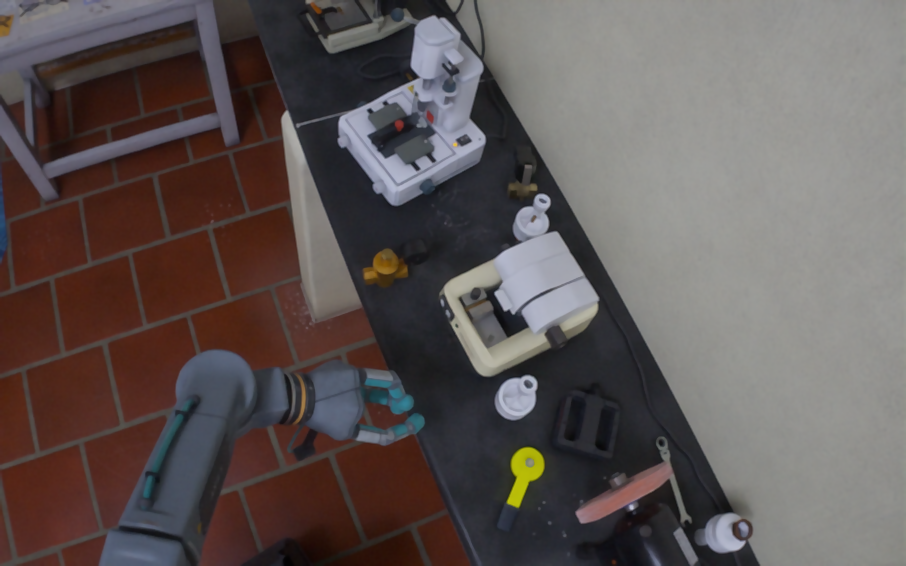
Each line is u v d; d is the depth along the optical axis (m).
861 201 0.585
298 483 1.616
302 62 1.226
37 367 1.624
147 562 0.413
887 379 0.608
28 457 1.511
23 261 1.758
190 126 1.896
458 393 0.968
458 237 1.094
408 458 1.693
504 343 0.931
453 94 0.979
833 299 0.656
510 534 0.881
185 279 1.824
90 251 1.812
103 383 1.642
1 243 1.768
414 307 1.022
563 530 0.894
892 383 0.603
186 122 1.895
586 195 1.097
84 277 1.771
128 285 1.785
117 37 1.482
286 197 2.005
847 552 0.717
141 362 1.689
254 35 2.310
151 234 1.872
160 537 0.435
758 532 0.892
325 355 1.792
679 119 0.814
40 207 1.849
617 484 0.808
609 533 0.901
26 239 1.792
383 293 1.025
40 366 1.627
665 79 0.813
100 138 2.000
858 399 0.654
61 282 1.750
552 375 1.005
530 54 1.118
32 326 1.674
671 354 0.996
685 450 0.972
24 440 1.527
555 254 0.949
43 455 1.522
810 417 0.736
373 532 1.589
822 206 0.636
